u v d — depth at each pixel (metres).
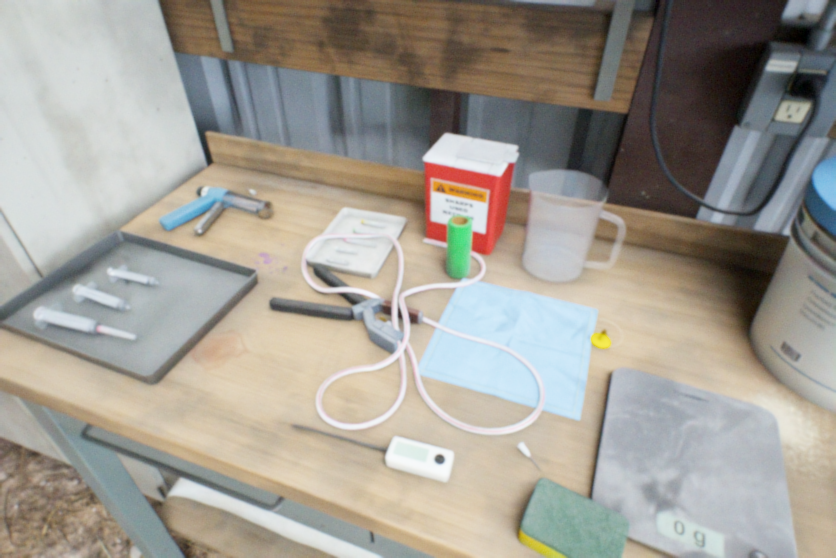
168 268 0.889
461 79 0.896
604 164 1.108
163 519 1.237
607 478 0.583
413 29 0.874
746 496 0.568
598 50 0.795
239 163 1.155
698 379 0.710
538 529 0.526
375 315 0.806
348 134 1.284
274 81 1.274
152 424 0.659
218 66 1.334
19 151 0.821
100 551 1.380
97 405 0.682
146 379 0.694
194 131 1.150
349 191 1.087
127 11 0.939
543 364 0.728
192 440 0.641
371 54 0.927
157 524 1.177
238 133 1.450
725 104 0.781
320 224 0.995
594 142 1.115
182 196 1.073
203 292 0.842
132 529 1.117
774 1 0.691
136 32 0.964
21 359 0.742
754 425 0.635
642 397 0.666
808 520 0.568
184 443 0.639
